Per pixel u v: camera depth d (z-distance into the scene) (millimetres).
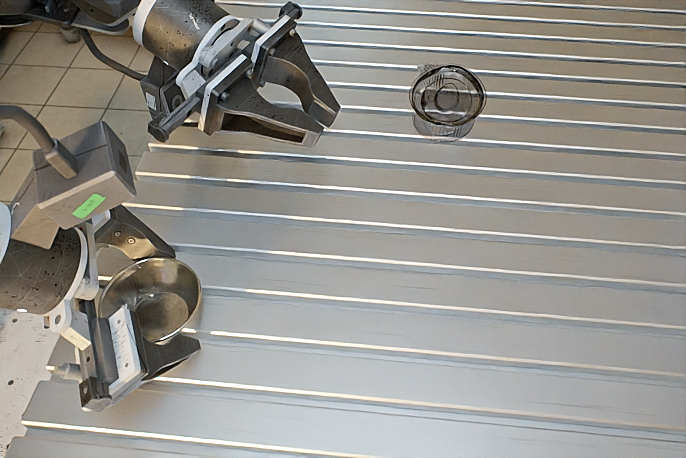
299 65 407
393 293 428
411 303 423
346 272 441
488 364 405
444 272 452
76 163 274
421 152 529
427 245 458
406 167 524
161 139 354
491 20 678
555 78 611
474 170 519
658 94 588
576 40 656
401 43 645
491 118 566
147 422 364
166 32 377
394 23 672
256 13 684
